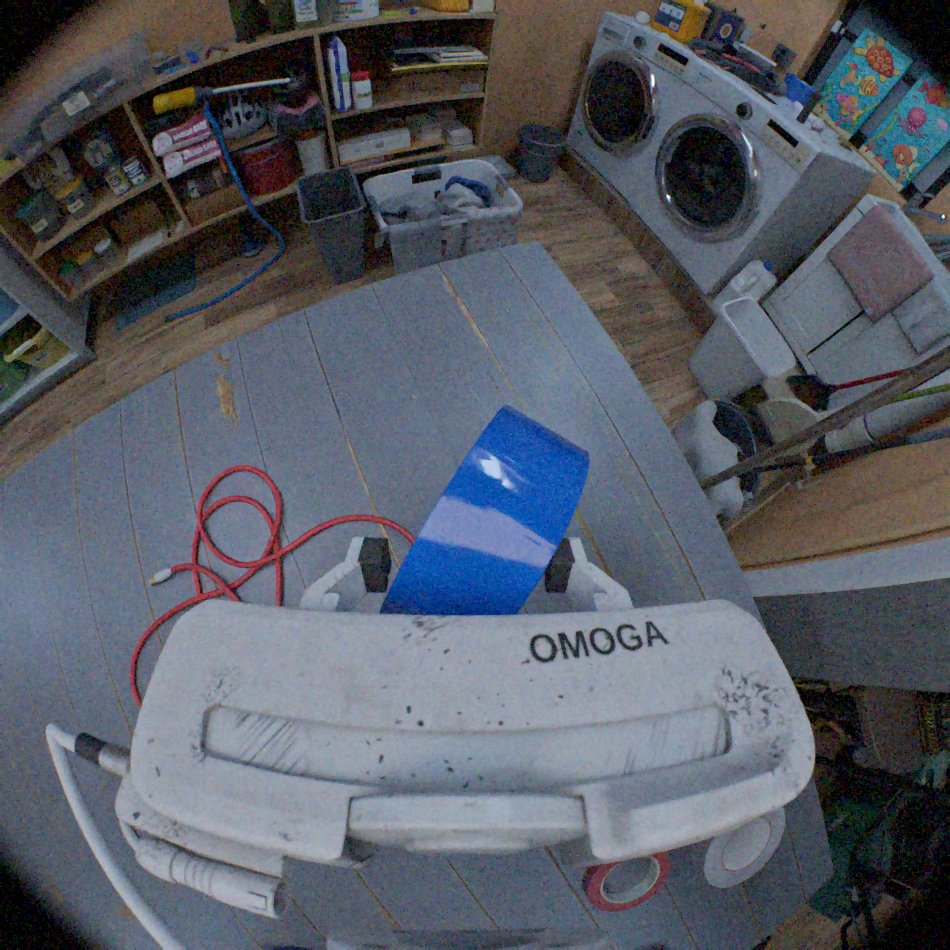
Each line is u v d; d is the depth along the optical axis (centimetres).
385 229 133.0
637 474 48.4
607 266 179.1
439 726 8.6
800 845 33.3
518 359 51.5
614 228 190.1
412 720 8.7
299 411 46.7
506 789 7.3
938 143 59.4
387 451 46.2
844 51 70.1
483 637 10.9
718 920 29.4
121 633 36.0
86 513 39.5
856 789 91.3
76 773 28.3
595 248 182.5
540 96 163.6
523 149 177.4
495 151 195.1
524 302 54.6
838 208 113.5
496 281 55.4
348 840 8.1
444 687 9.6
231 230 168.6
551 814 6.1
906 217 90.9
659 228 165.2
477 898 31.1
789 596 60.7
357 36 102.6
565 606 42.9
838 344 129.2
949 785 57.4
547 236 181.4
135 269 153.9
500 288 55.0
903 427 93.5
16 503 37.8
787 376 155.3
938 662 29.9
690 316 174.0
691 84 101.1
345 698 9.1
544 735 8.6
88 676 33.3
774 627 66.3
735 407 130.5
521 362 51.4
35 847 20.8
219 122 92.5
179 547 40.2
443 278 54.7
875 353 113.2
